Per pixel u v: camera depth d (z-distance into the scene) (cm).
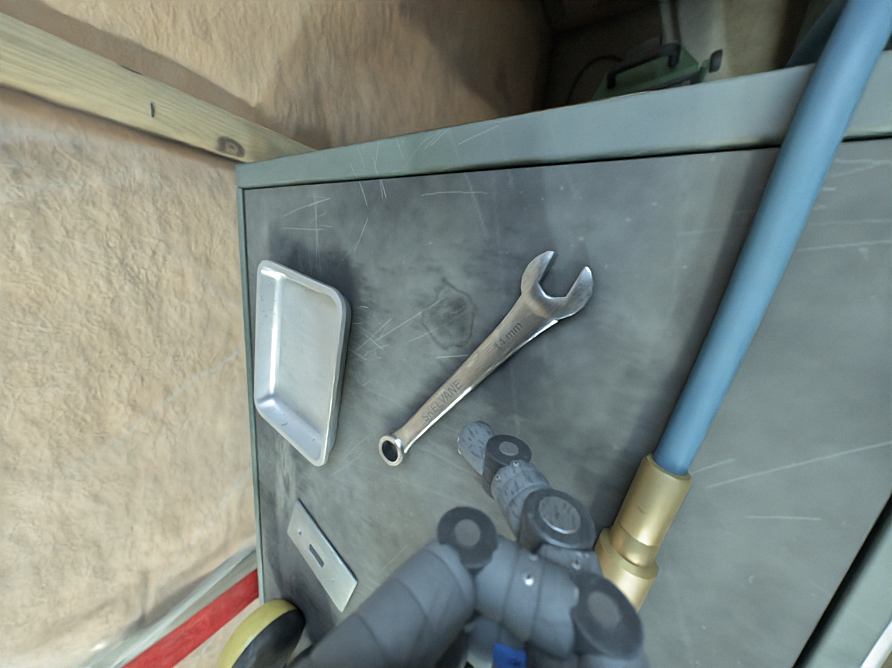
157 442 30.6
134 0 23.3
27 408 22.5
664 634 13.4
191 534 35.9
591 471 14.1
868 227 8.7
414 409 20.0
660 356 12.0
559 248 13.5
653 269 11.7
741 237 10.2
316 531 29.1
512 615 6.7
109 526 28.9
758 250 9.0
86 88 21.9
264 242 27.4
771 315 10.1
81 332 23.9
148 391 28.3
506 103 75.9
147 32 24.5
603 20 83.8
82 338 24.0
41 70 20.2
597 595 6.7
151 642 34.8
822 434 9.8
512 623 6.7
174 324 28.8
